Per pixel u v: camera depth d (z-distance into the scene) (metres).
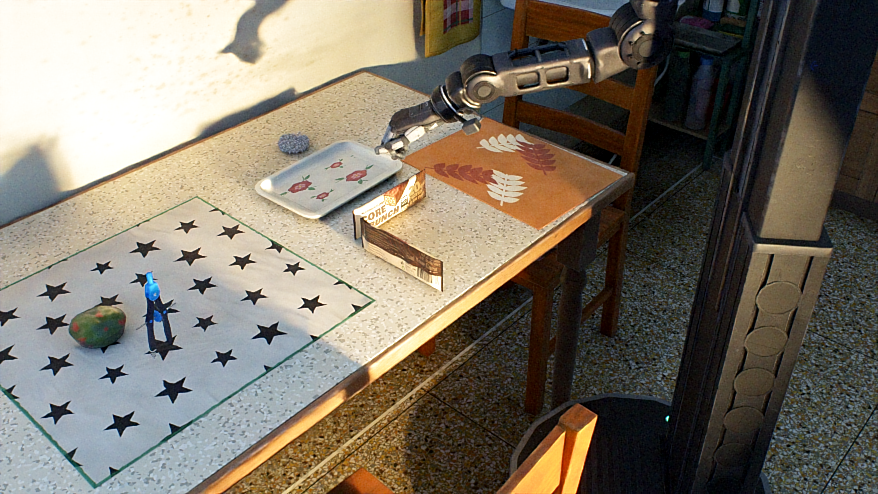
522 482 0.895
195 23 1.694
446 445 2.087
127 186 1.636
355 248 1.466
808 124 1.079
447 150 1.743
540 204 1.575
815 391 2.234
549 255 1.977
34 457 1.091
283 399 1.173
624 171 1.678
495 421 2.151
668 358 2.338
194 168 1.691
